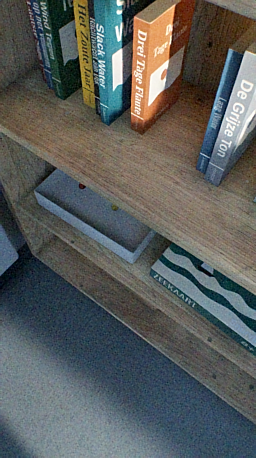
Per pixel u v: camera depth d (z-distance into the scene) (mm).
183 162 527
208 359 886
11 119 567
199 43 561
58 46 515
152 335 914
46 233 1012
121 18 443
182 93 608
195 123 570
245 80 362
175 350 896
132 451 849
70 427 872
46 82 616
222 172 477
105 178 508
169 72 514
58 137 548
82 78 547
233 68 371
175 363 955
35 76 624
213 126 442
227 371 872
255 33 373
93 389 918
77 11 458
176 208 483
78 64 573
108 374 937
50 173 865
